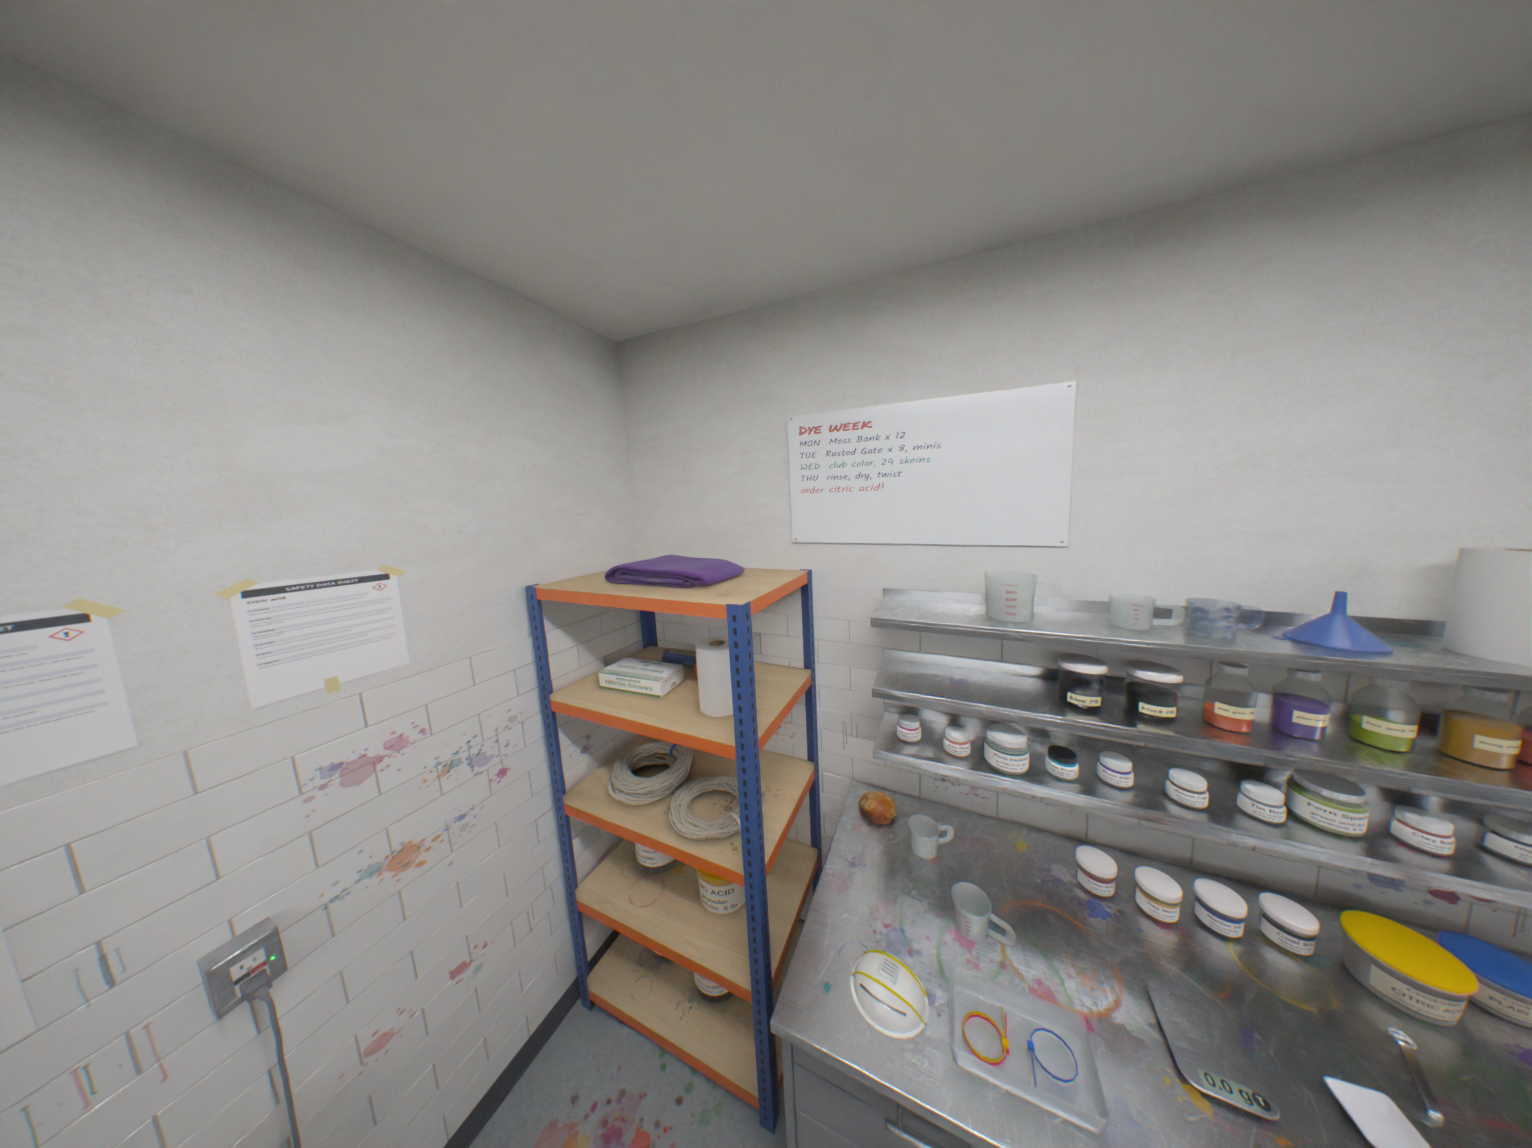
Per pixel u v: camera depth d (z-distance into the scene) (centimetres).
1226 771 88.6
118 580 56.3
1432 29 51.0
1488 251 66.2
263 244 67.9
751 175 70.7
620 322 125.2
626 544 145.0
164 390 59.5
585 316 120.7
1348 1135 54.4
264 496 68.3
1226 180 74.7
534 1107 104.4
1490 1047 62.5
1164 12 48.4
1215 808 78.8
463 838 96.5
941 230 86.5
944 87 56.5
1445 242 67.7
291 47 49.5
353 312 78.2
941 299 98.5
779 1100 104.5
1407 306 70.3
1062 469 92.7
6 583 49.6
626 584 107.3
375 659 81.6
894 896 89.0
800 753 132.7
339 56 50.7
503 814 105.2
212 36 48.2
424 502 89.1
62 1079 52.9
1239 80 56.6
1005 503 98.3
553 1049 115.5
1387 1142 53.6
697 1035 112.0
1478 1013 66.6
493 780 102.8
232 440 65.2
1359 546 76.5
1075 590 95.9
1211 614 85.8
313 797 73.6
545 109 58.1
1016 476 96.6
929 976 73.8
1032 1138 54.9
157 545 59.1
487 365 100.9
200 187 62.2
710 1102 104.4
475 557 98.8
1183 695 89.7
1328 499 77.3
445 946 93.3
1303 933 74.2
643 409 139.2
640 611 147.4
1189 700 88.2
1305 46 52.5
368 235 80.1
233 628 65.5
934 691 95.5
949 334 98.9
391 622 83.9
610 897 119.6
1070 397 90.2
